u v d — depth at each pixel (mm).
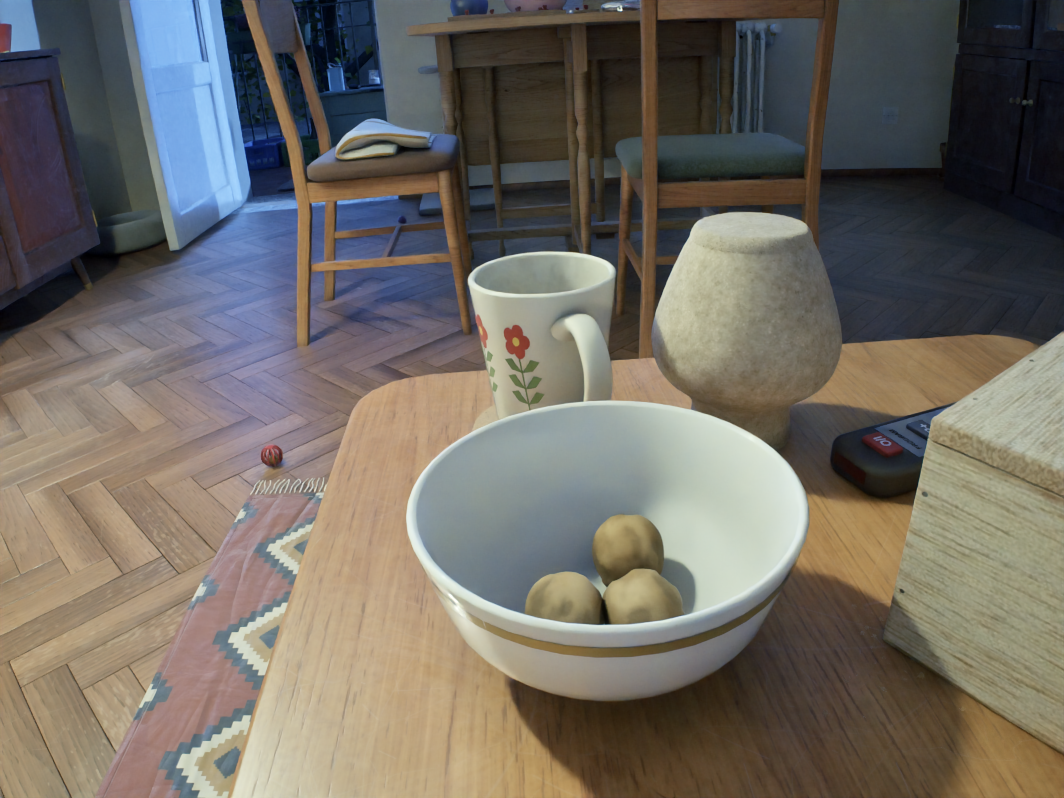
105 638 966
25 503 1293
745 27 3160
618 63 2305
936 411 405
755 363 360
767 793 224
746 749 241
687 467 321
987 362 497
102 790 740
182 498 1286
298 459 1389
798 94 3409
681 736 248
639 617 258
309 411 1570
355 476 417
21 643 955
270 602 1019
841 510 358
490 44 2027
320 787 237
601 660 214
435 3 3227
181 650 939
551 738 252
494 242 2729
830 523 350
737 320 359
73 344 2069
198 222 3138
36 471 1400
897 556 323
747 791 226
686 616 207
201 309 2264
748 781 229
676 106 2365
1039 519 210
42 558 1136
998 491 220
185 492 1304
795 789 224
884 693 255
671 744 245
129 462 1414
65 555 1143
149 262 2883
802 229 366
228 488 1309
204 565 1110
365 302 2201
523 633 214
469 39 2020
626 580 271
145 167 3521
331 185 1757
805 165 1435
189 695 865
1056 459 206
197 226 3126
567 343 387
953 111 3059
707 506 315
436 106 3431
